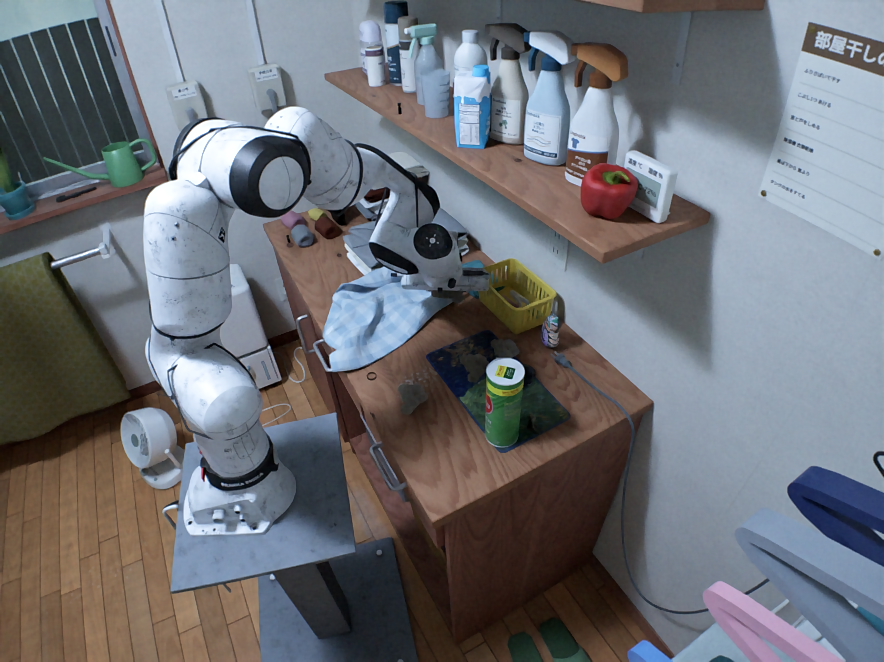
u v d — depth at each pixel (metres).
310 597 1.227
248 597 1.527
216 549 0.896
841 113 0.538
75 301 1.660
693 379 0.931
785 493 0.811
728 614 0.235
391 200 0.997
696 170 0.766
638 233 0.724
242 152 0.593
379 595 1.518
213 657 1.386
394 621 1.457
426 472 0.946
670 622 1.270
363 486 1.831
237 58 1.642
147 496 1.807
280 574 1.116
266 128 0.643
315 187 0.752
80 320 1.631
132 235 1.799
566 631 1.411
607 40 0.821
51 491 1.818
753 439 0.843
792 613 0.867
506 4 1.010
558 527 1.227
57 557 1.612
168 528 1.709
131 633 1.429
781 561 0.258
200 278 0.639
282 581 1.139
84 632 1.423
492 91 0.951
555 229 0.767
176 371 0.713
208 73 1.623
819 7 0.511
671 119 0.772
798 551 0.239
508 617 1.467
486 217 1.421
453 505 0.892
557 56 0.791
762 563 0.261
